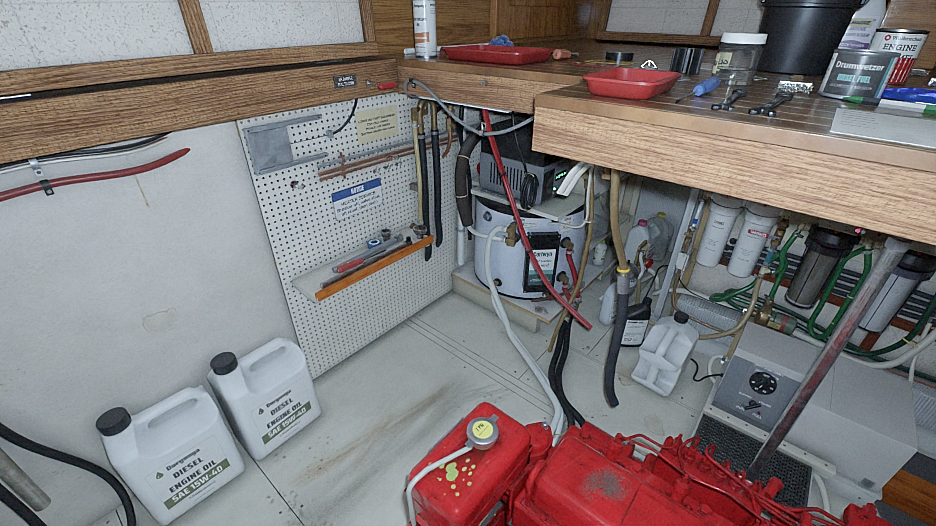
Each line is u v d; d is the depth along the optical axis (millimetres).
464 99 1077
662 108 569
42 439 942
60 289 878
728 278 1654
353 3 1045
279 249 1236
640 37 1751
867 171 439
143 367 1067
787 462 1155
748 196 525
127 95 750
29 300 843
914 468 1222
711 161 537
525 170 1422
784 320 1460
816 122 507
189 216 1030
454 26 1478
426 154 1509
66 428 974
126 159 891
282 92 966
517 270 1715
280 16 924
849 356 1401
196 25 801
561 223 1554
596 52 1380
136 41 747
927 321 1262
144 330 1039
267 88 937
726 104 570
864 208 453
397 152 1435
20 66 645
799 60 907
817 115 543
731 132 509
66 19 669
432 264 1837
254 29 892
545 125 677
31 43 647
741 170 519
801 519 721
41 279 847
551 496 746
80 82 698
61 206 833
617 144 611
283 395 1232
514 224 1568
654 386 1477
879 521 718
